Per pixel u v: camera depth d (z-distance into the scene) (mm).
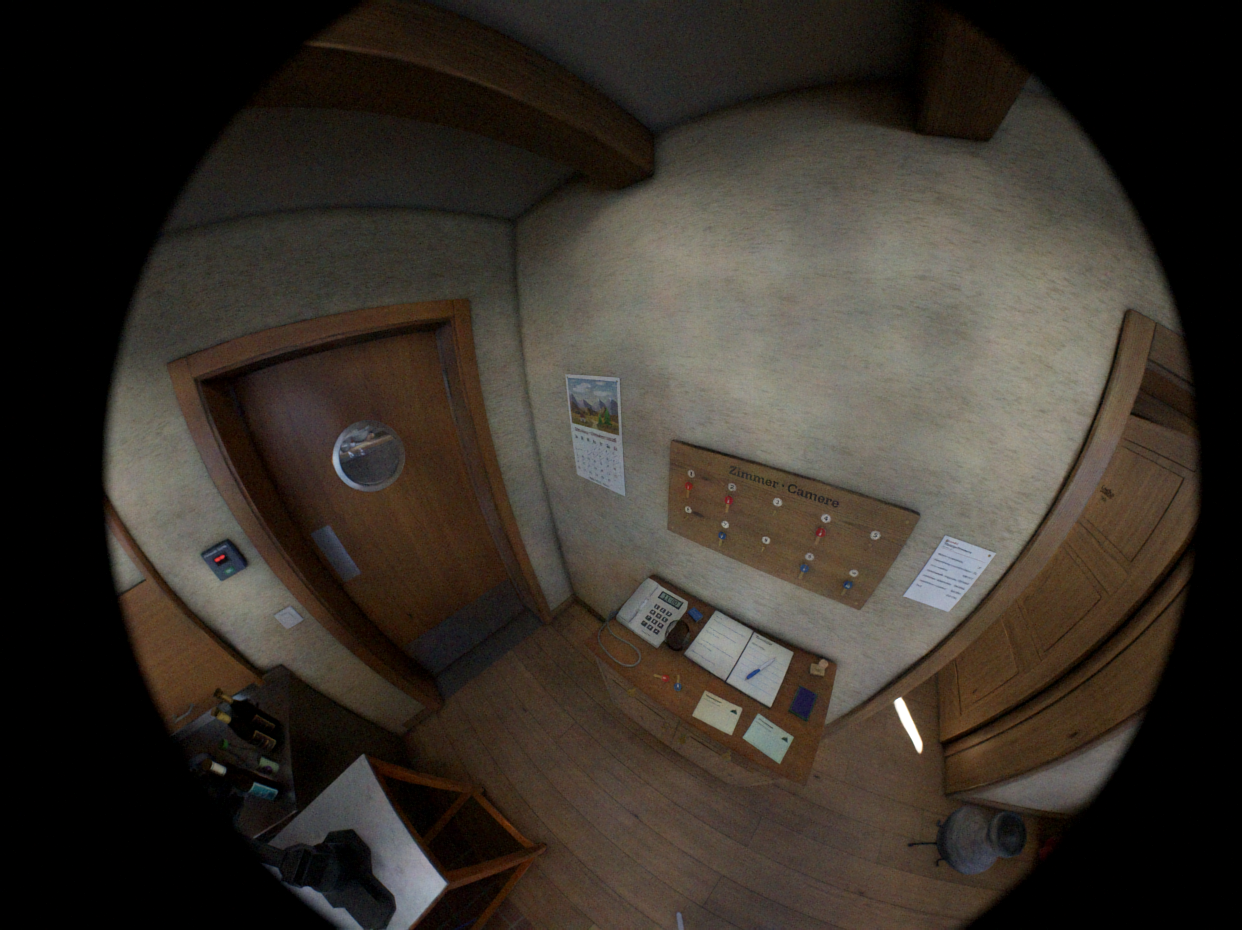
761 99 259
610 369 829
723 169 389
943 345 306
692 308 590
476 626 1469
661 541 1001
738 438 657
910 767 658
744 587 831
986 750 410
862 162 242
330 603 607
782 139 293
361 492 812
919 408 374
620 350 775
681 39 147
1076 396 149
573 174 572
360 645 686
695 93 272
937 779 532
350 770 267
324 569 679
